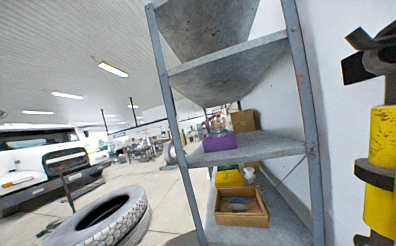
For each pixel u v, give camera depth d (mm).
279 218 380
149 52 4137
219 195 573
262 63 348
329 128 232
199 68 307
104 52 3563
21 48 2700
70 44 2984
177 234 1158
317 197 256
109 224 921
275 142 340
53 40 2743
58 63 3506
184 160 333
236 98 913
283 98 389
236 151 344
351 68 163
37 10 2073
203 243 358
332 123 223
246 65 343
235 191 543
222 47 544
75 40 2890
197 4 314
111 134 8961
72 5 2157
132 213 1111
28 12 2064
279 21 312
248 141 440
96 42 3141
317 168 249
